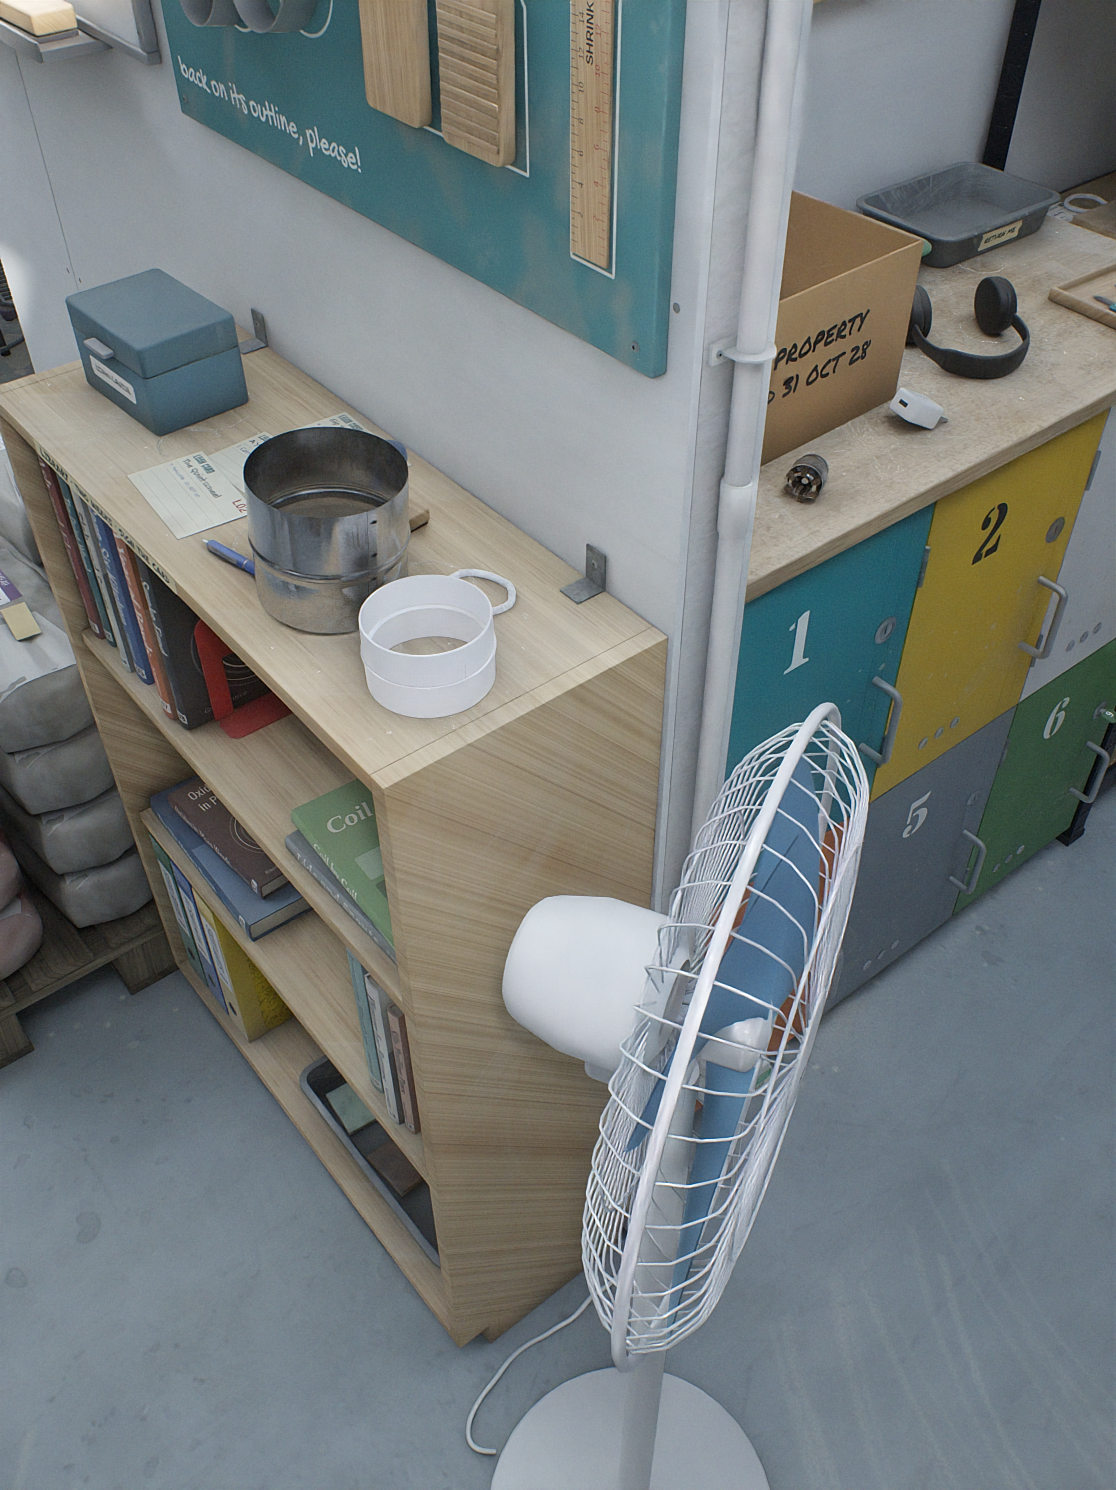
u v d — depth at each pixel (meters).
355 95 1.052
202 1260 1.743
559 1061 1.350
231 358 1.294
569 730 1.045
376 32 0.959
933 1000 2.035
